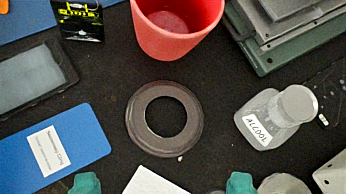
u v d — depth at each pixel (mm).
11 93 342
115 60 384
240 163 372
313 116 308
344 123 419
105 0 405
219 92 397
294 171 382
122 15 406
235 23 404
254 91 408
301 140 398
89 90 365
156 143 350
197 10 381
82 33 367
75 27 354
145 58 392
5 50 361
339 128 415
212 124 381
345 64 446
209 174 360
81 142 342
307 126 406
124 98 370
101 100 364
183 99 374
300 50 410
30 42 370
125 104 368
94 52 382
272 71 407
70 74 362
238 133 384
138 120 355
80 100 359
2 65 350
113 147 349
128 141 354
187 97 376
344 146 408
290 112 307
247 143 382
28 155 327
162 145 351
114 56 385
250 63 421
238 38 381
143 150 351
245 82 410
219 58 414
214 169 363
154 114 371
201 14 375
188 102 374
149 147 348
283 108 306
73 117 349
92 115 354
